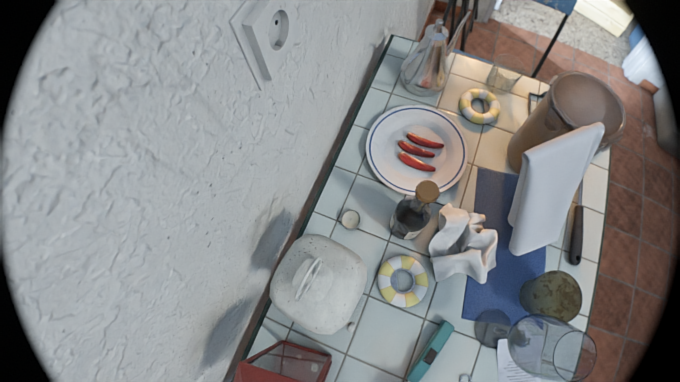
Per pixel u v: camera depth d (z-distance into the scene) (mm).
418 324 518
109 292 208
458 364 492
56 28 114
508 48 1626
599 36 1647
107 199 183
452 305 525
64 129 140
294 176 513
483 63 695
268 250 523
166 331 300
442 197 591
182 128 228
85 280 183
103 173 173
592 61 1580
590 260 533
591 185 582
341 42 493
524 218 457
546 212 464
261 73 298
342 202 599
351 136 647
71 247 166
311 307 342
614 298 1161
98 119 158
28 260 138
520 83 672
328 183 614
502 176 596
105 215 185
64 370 177
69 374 182
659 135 1377
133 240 217
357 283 361
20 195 125
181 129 227
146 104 187
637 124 1432
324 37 420
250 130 326
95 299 196
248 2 237
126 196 197
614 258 1217
